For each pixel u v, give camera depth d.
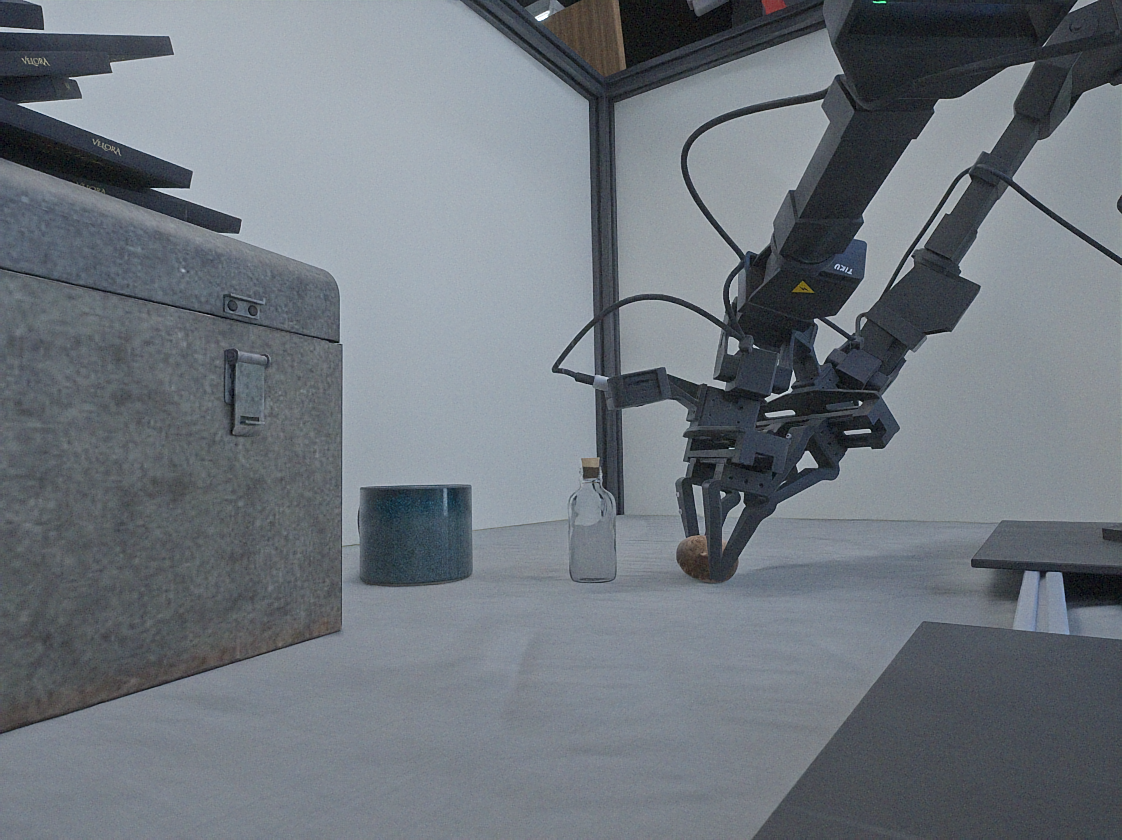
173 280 0.325
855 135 0.386
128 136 0.713
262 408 0.359
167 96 0.748
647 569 0.640
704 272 1.347
